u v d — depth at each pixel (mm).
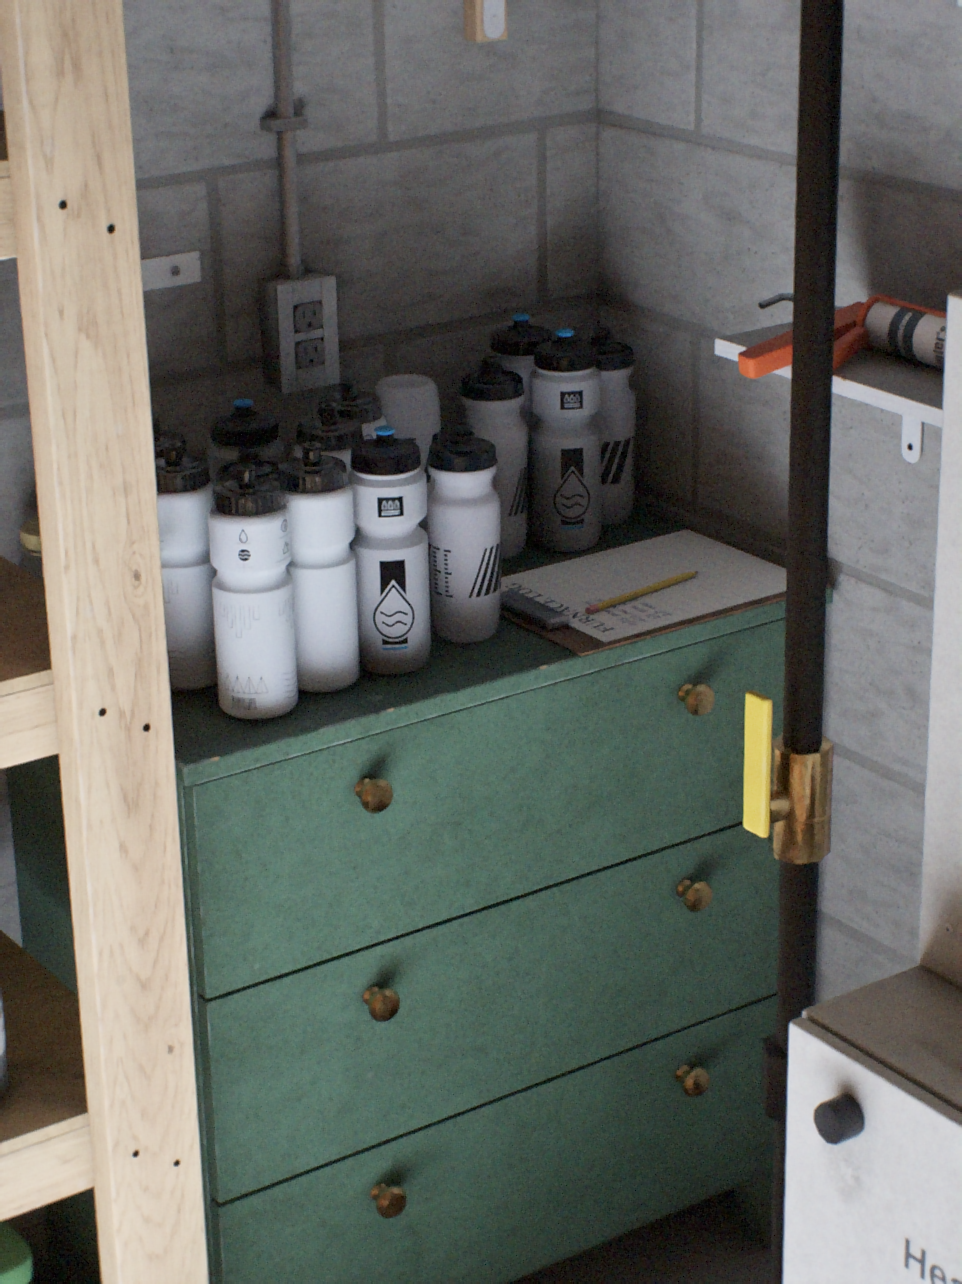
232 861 2446
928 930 1780
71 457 2126
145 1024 2330
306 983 2537
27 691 2210
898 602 2716
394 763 2520
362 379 2873
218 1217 2563
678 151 2847
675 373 2938
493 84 2858
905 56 2535
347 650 2515
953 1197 1638
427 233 2866
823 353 1688
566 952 2719
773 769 1801
